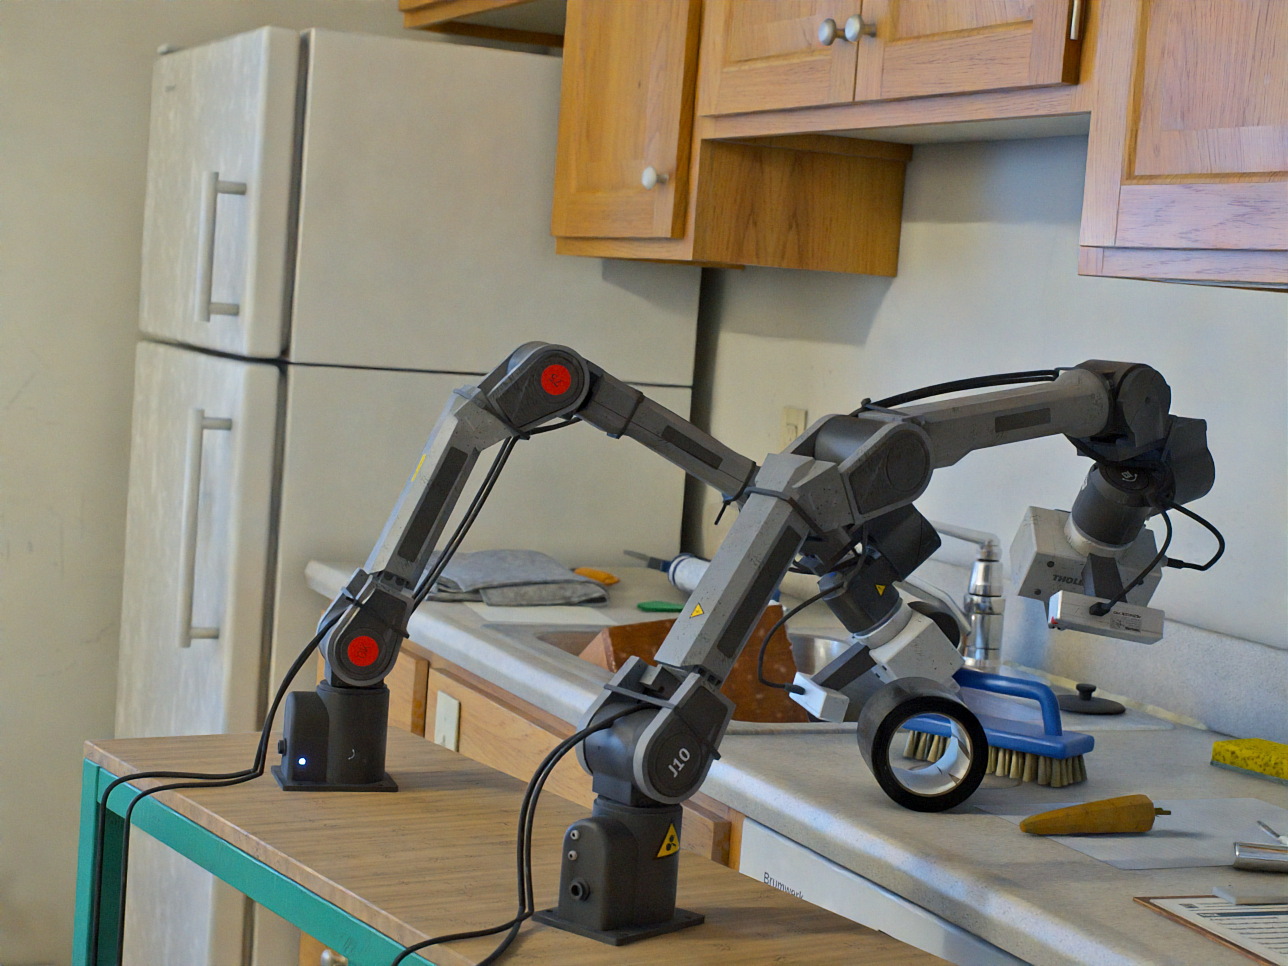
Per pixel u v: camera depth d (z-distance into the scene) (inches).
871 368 121.74
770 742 84.49
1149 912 63.82
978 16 90.44
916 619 82.34
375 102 127.33
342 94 126.51
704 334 140.21
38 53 150.44
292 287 127.20
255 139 125.22
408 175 128.57
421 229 129.23
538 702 95.85
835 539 81.12
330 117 126.37
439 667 110.99
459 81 129.22
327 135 126.41
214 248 132.68
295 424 127.42
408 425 130.16
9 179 150.54
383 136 127.73
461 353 131.01
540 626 108.29
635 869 62.76
